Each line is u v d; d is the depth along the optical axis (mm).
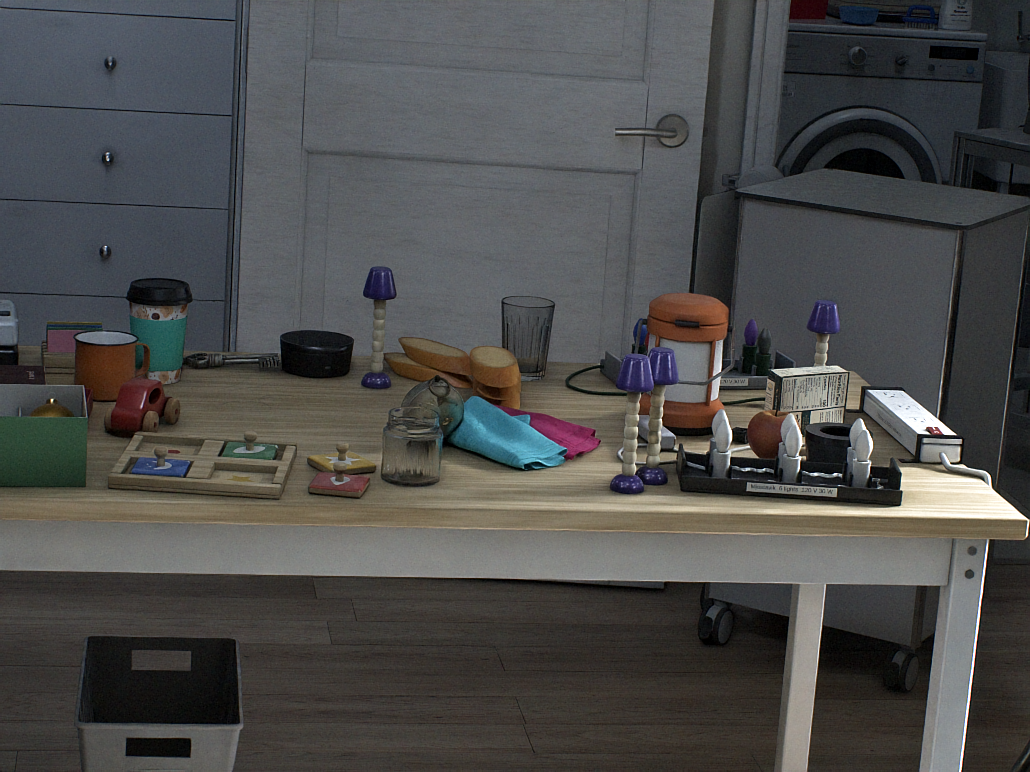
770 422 3049
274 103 4638
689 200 4675
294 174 4670
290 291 4726
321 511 2775
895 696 4385
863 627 4427
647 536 2890
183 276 5854
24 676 4194
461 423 3043
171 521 2753
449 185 4677
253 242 4703
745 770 4000
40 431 2747
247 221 4693
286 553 2829
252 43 4611
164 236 5823
